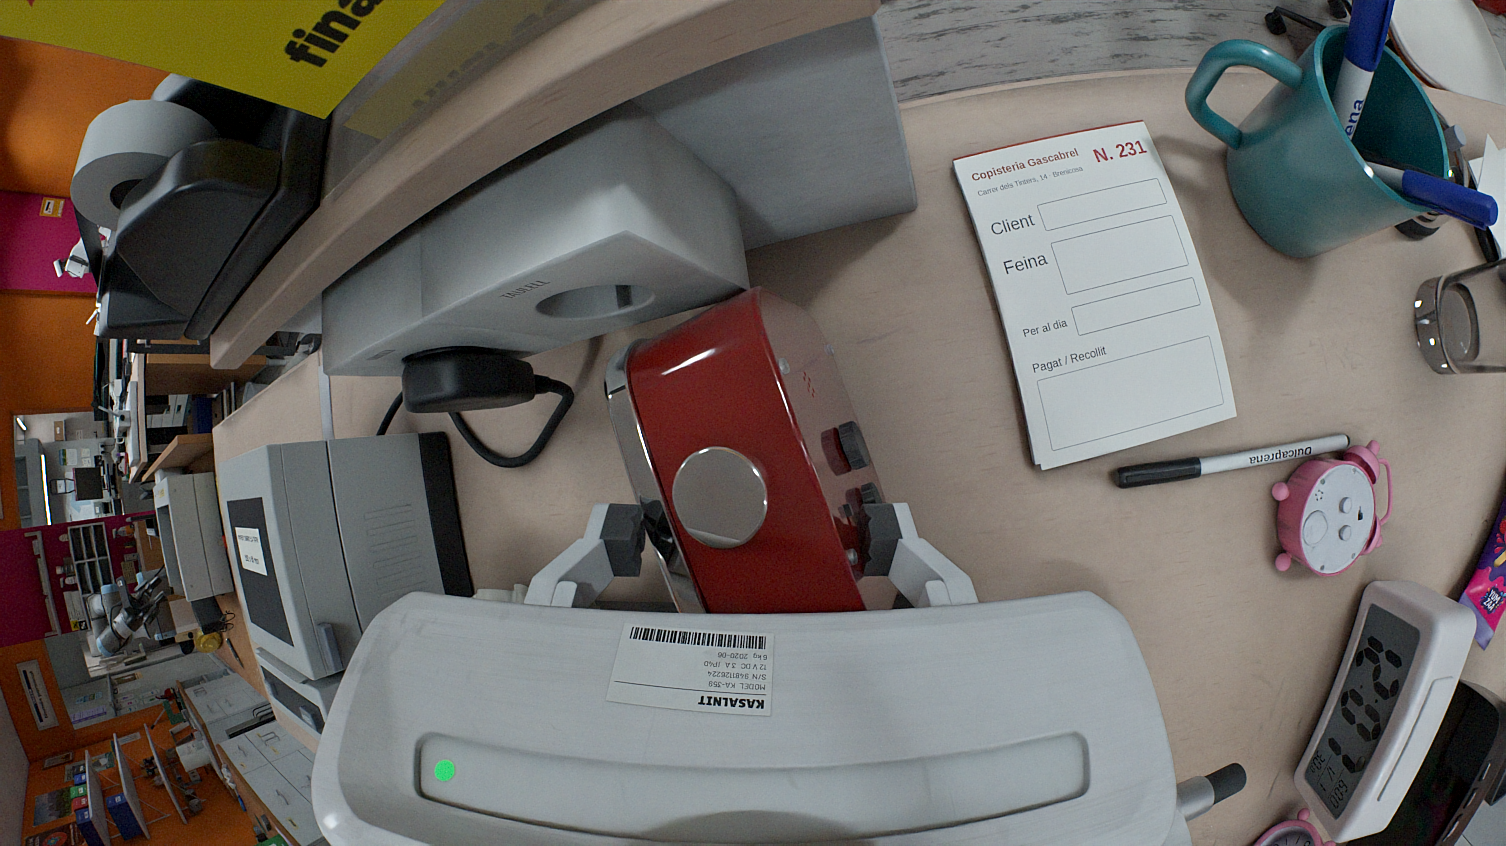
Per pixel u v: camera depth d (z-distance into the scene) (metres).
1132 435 0.201
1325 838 0.141
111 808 0.848
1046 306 0.212
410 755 0.081
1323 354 0.165
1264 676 0.178
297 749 1.765
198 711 1.857
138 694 2.573
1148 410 0.198
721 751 0.091
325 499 0.254
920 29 1.082
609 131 0.117
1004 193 0.215
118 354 2.181
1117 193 0.196
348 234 0.113
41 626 1.319
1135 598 0.209
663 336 0.174
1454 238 0.110
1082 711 0.092
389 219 0.114
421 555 0.317
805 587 0.152
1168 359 0.193
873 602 0.158
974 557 0.238
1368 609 0.143
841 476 0.176
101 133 0.053
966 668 0.104
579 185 0.120
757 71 0.120
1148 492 0.206
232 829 1.461
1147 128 0.193
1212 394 0.185
